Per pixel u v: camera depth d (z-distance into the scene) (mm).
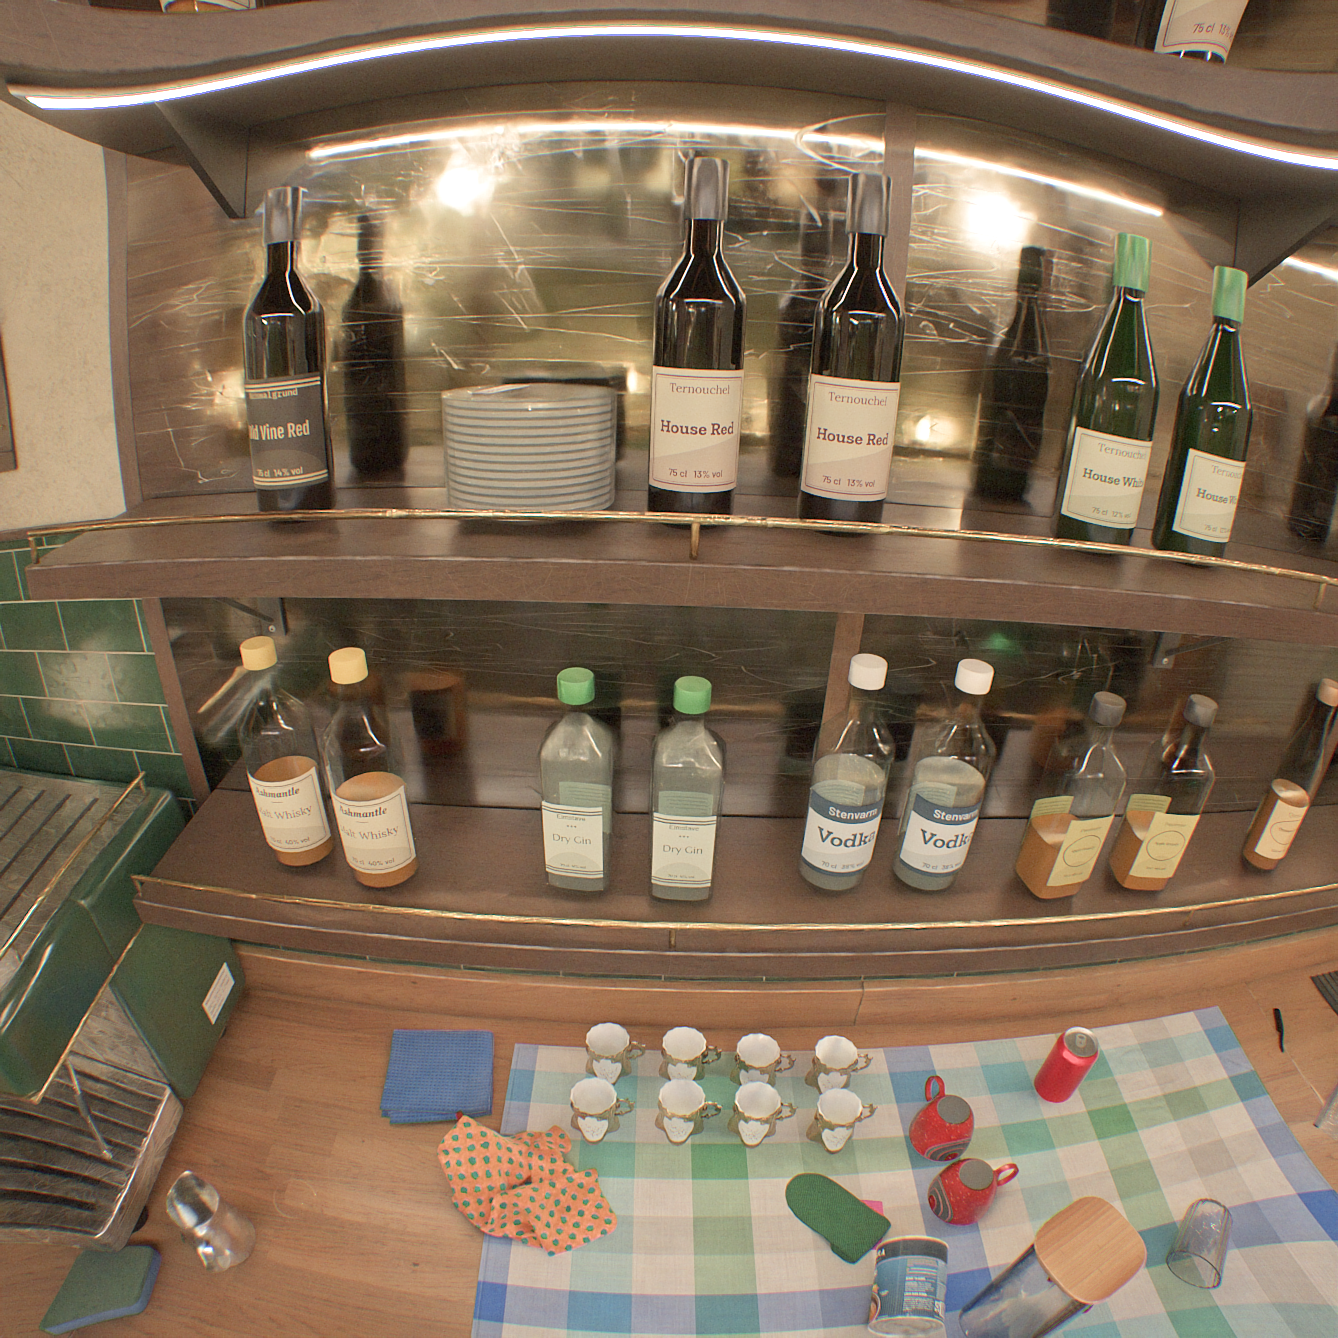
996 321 670
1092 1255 529
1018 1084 995
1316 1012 1025
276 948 1070
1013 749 898
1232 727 887
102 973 666
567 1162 876
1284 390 676
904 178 608
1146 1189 793
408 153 593
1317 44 515
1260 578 636
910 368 695
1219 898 789
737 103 579
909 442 729
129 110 444
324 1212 770
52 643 826
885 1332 659
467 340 683
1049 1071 943
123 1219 613
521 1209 794
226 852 815
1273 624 567
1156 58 387
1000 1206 813
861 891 820
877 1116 961
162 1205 710
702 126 590
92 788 826
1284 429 698
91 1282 593
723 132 593
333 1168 834
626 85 570
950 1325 664
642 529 623
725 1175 881
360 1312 651
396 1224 776
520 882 814
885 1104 979
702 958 736
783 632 826
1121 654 837
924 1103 977
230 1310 614
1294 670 846
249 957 1055
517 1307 693
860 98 572
